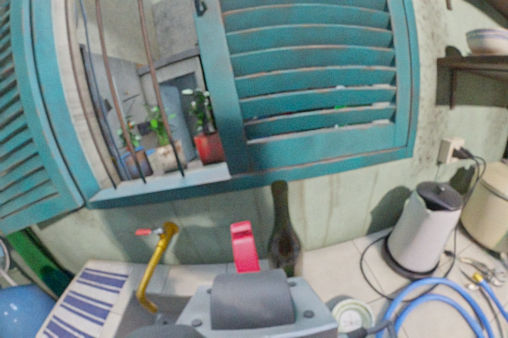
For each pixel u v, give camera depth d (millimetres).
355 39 239
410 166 343
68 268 602
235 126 302
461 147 270
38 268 474
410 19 189
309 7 210
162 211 384
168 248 446
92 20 1469
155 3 3151
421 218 242
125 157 549
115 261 501
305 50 247
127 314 320
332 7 205
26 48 149
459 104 259
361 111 292
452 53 202
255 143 318
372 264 347
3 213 214
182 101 4335
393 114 297
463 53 193
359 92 277
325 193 368
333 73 265
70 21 273
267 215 391
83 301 315
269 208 382
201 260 467
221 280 84
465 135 297
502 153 320
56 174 286
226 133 308
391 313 211
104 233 431
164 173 591
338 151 325
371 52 240
